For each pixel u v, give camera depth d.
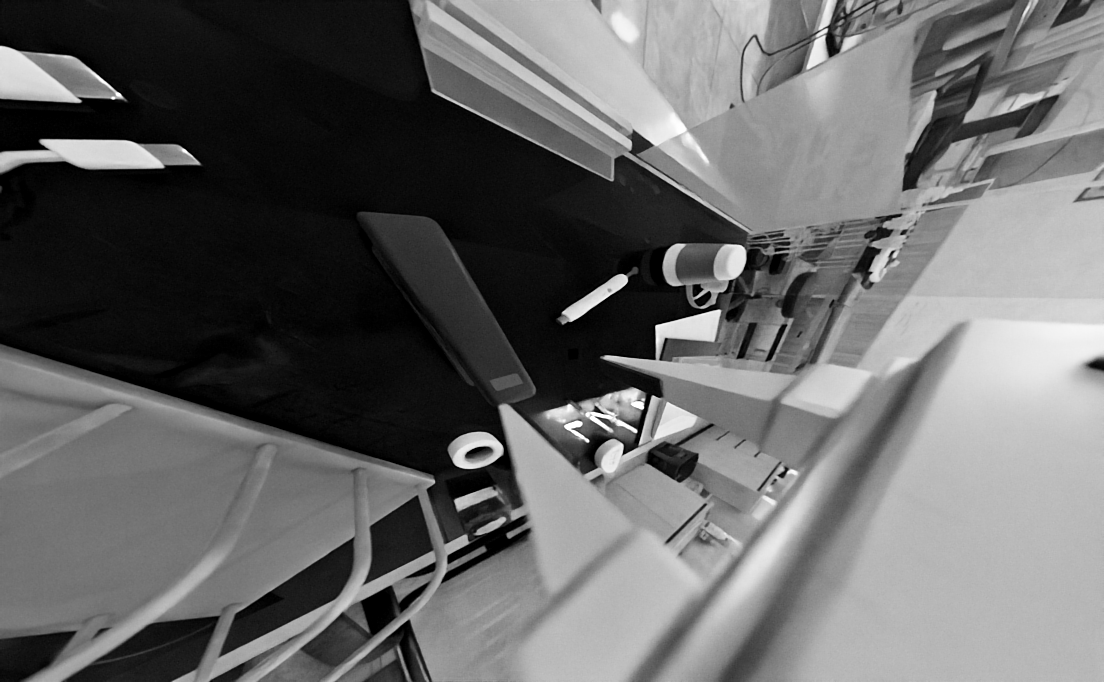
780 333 2.054
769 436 0.057
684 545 1.745
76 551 0.133
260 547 0.184
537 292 0.247
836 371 0.050
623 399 0.435
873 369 2.789
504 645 0.598
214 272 0.130
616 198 0.256
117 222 0.110
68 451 0.118
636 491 1.917
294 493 0.182
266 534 0.182
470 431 0.270
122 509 0.136
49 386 0.109
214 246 0.127
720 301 0.500
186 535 0.156
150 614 0.080
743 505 2.126
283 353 0.158
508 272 0.222
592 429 0.416
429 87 0.148
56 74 0.090
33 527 0.121
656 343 0.419
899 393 0.050
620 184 0.252
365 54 0.130
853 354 2.857
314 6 0.116
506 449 0.314
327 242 0.149
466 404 0.253
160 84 0.103
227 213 0.125
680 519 1.688
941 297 2.277
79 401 0.115
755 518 2.149
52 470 0.118
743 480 2.101
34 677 0.070
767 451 0.062
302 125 0.127
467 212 0.185
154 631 0.179
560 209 0.226
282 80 0.119
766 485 2.057
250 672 0.105
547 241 0.231
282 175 0.130
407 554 0.290
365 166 0.146
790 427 0.051
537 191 0.208
